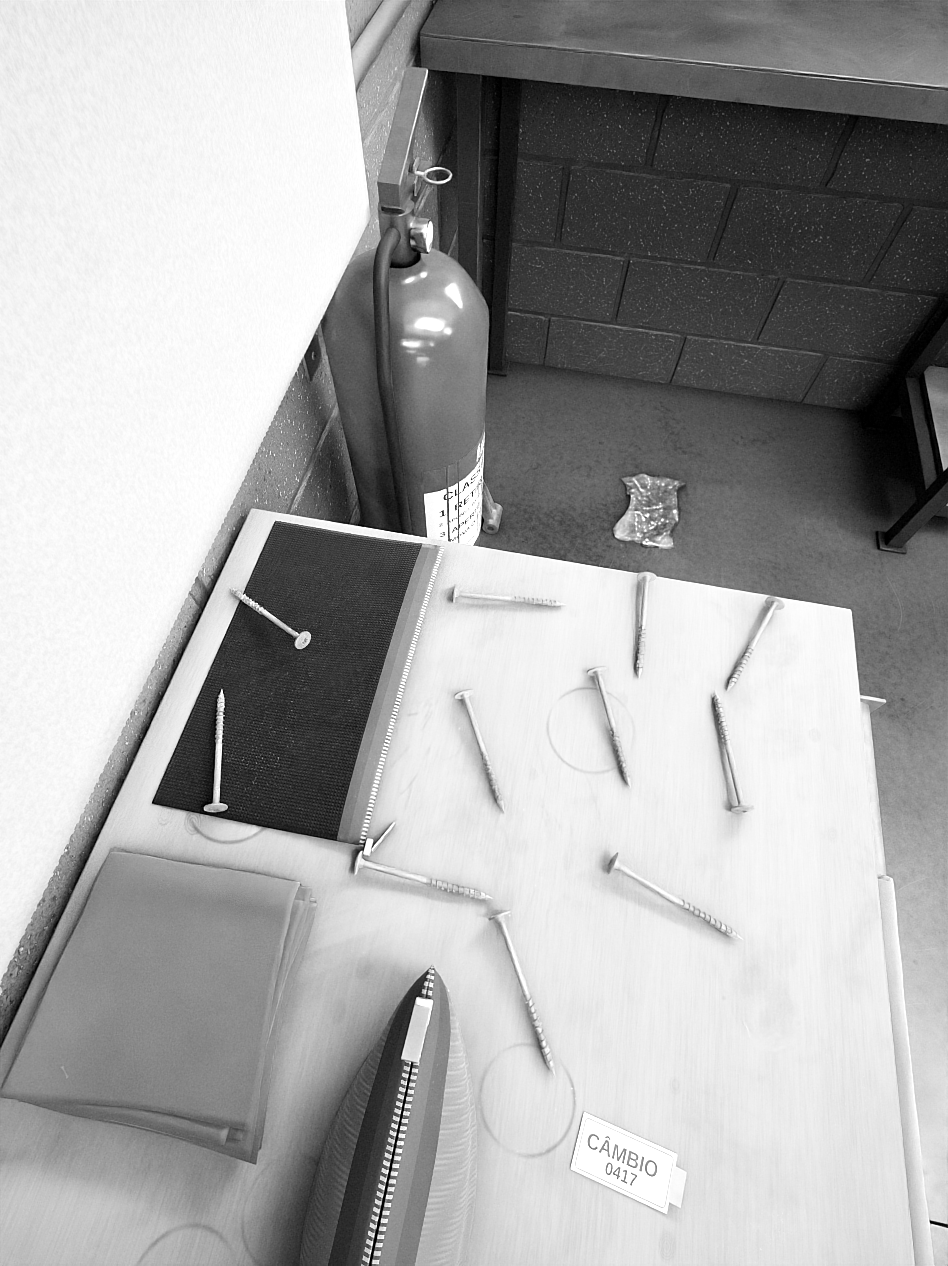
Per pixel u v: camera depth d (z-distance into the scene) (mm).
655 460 1850
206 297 215
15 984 445
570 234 1673
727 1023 432
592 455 1857
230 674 548
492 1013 433
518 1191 389
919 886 1307
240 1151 378
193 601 588
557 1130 404
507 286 1762
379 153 853
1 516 150
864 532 1736
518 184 1594
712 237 1612
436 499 805
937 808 1383
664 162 1493
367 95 779
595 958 450
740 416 1939
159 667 552
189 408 216
